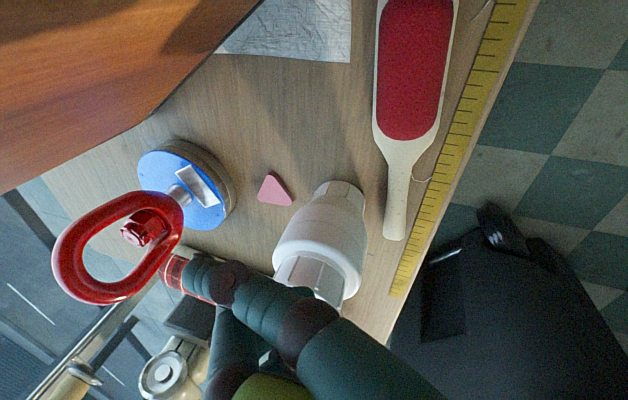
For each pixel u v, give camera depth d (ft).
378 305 1.341
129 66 0.501
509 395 2.280
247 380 0.245
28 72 0.327
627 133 3.020
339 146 0.890
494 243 3.480
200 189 1.069
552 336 2.465
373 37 0.680
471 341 2.851
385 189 0.933
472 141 0.754
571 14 2.612
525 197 3.792
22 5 0.240
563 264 3.840
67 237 0.771
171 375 2.047
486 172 3.753
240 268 0.333
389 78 0.647
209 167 1.049
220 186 1.070
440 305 3.813
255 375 0.250
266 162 1.023
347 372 0.218
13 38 0.266
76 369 1.881
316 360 0.235
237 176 1.114
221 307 0.379
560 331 2.511
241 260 1.483
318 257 0.694
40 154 0.608
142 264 0.949
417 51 0.595
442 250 4.660
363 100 0.779
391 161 0.803
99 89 0.505
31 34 0.276
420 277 4.167
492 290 3.051
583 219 3.726
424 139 0.735
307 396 0.221
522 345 2.477
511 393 2.278
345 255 0.692
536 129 3.266
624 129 3.008
